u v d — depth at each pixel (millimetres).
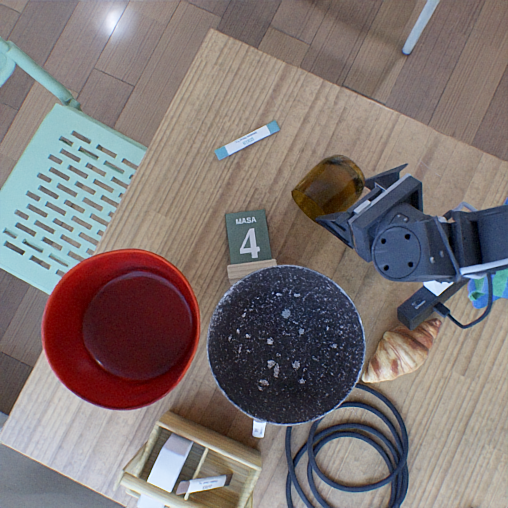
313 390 668
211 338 636
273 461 713
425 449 713
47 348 560
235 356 682
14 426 721
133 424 720
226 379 642
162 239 748
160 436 712
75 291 604
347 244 675
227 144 756
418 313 620
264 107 768
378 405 720
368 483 709
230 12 1581
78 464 714
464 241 512
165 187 756
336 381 651
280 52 1566
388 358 695
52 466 714
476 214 525
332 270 741
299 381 685
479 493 706
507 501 705
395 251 513
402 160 758
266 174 757
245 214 747
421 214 591
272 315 704
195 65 776
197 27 1577
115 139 1076
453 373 724
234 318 681
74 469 714
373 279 739
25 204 1062
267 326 705
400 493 696
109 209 1065
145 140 1539
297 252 744
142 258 594
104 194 1068
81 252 1055
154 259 579
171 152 762
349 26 1573
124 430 719
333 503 706
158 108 1550
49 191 1524
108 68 1564
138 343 643
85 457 715
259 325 702
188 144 763
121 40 1574
